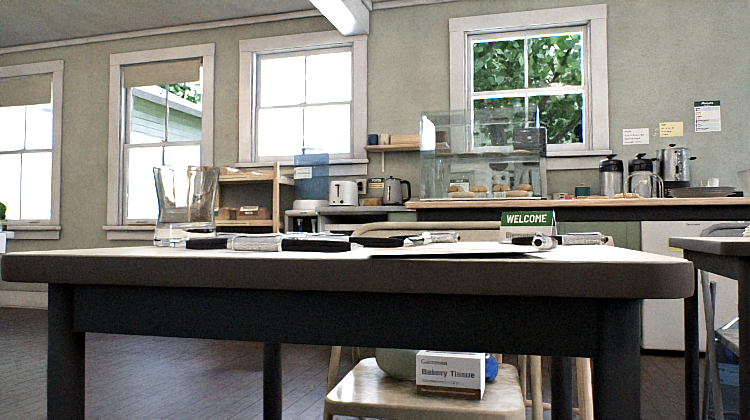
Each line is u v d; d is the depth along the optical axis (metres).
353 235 1.437
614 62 4.015
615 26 4.020
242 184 4.786
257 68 4.863
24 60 5.480
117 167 5.116
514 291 0.404
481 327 0.449
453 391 1.082
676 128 3.890
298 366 3.119
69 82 5.319
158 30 5.030
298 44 4.664
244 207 4.287
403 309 0.464
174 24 4.959
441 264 0.417
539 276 0.399
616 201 2.020
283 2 4.491
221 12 4.691
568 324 0.433
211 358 3.308
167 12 4.681
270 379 1.014
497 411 1.001
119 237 5.084
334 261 0.437
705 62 3.853
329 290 0.437
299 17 4.668
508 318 0.444
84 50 5.284
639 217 2.036
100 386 2.701
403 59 4.438
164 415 2.284
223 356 3.361
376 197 4.463
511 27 4.219
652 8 3.956
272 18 4.726
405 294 0.464
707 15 3.858
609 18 4.032
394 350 1.192
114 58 5.162
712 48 3.844
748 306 1.002
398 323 0.465
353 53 4.557
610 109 4.013
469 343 0.451
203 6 4.561
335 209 3.914
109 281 0.484
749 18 3.786
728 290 3.221
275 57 4.820
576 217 2.095
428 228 1.414
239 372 2.984
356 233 1.438
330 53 4.685
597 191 4.020
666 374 2.906
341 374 2.946
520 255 0.475
